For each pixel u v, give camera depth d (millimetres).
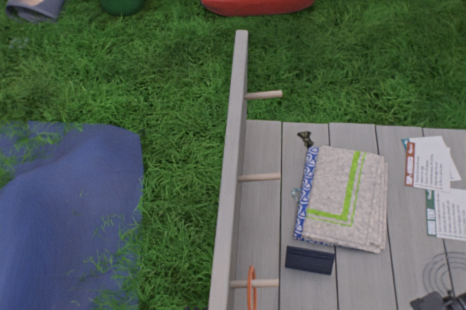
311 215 1481
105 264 2354
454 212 1528
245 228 1496
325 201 1507
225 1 3292
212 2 3315
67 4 3455
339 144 1679
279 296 1380
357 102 2912
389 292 1383
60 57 3144
